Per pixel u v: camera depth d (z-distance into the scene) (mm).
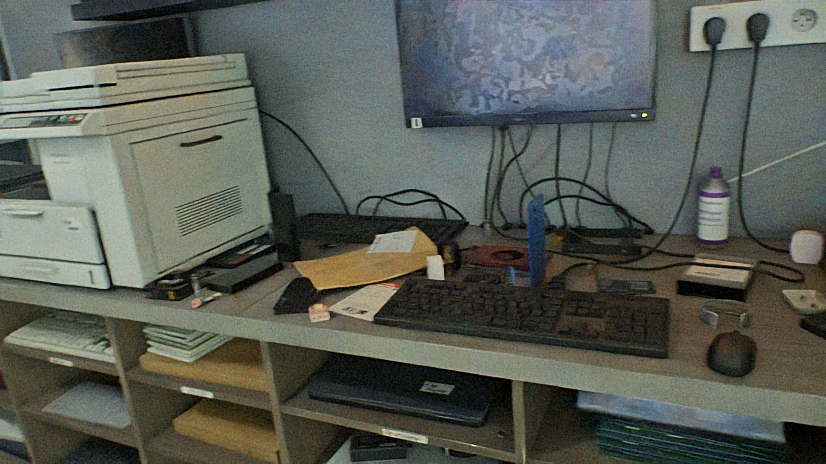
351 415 1090
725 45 1104
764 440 805
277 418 1154
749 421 813
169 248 1253
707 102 1180
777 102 1130
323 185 1629
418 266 1184
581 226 1352
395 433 1039
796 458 885
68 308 1269
